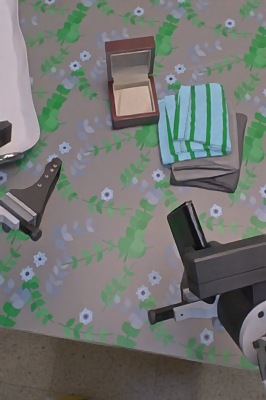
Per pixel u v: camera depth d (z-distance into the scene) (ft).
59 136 2.227
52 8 2.537
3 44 2.415
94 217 2.069
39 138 2.110
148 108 2.221
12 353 4.214
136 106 2.220
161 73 2.376
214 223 2.063
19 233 2.037
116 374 4.154
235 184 2.098
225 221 2.067
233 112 2.223
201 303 1.334
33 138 2.150
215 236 2.040
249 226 2.059
